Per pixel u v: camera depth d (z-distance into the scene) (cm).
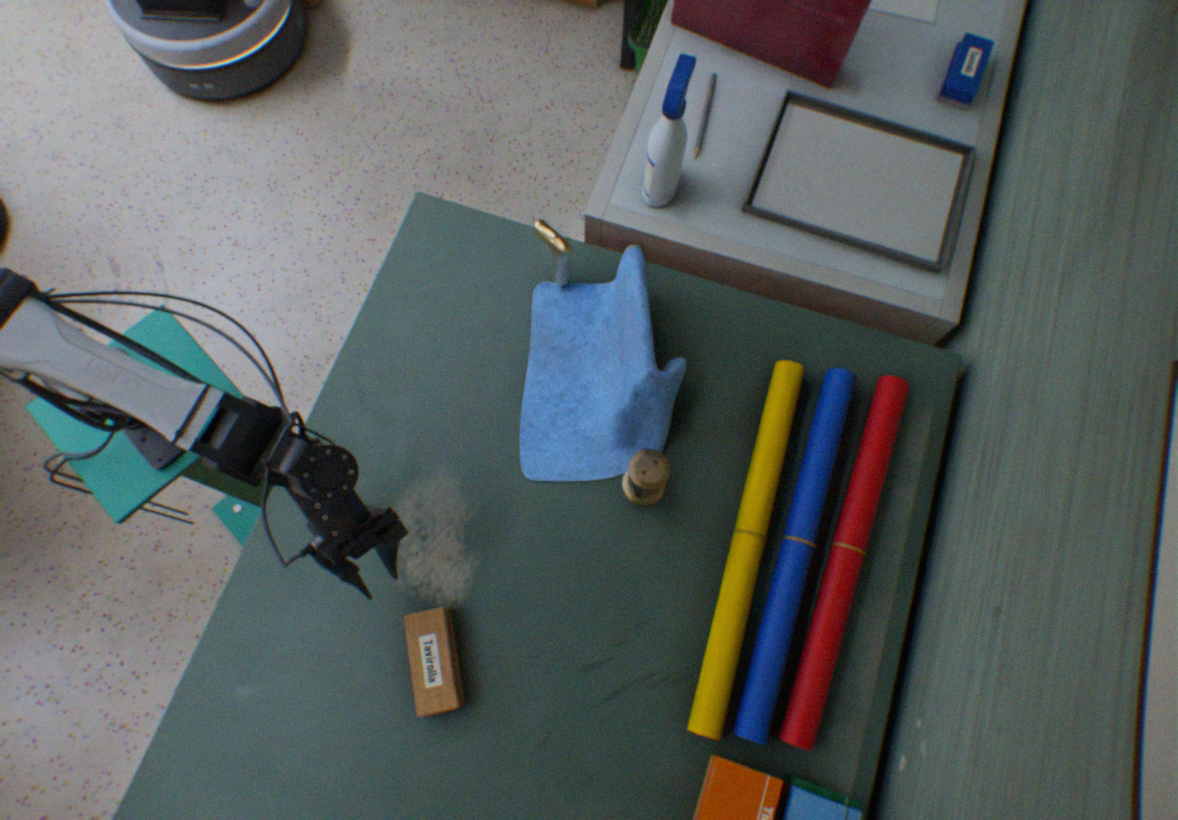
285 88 234.1
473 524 99.2
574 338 107.3
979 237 122.3
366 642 94.6
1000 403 95.0
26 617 185.2
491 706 92.4
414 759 90.6
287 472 70.2
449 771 90.2
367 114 231.3
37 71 235.1
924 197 119.3
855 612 96.2
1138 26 92.8
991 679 76.4
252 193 222.4
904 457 102.5
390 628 95.1
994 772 70.7
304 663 93.8
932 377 106.1
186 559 189.8
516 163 226.4
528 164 226.4
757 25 121.7
